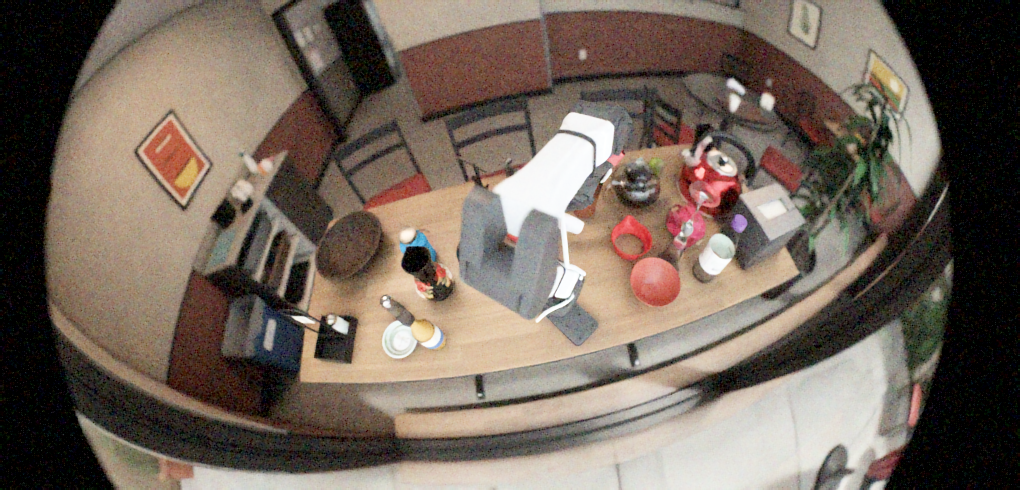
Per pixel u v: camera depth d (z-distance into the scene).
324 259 0.793
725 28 2.336
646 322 0.569
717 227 0.655
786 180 1.337
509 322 0.635
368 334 0.677
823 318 0.873
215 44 1.149
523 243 0.241
